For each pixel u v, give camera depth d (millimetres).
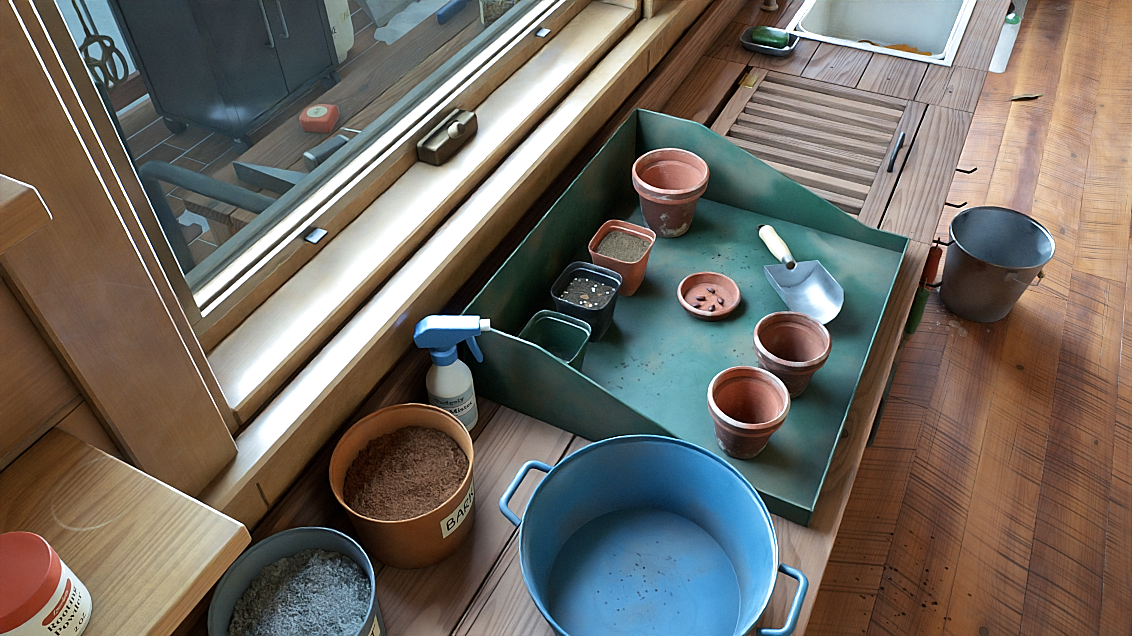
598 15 1524
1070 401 2316
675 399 1200
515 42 1338
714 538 1040
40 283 622
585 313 1228
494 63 1296
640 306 1336
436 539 991
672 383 1221
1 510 634
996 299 2445
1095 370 2392
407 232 1097
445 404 1116
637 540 1043
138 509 632
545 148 1272
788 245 1431
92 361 685
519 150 1270
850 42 1929
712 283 1361
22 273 607
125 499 638
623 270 1302
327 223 1074
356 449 1045
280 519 985
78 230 637
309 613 899
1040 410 2296
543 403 1151
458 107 1267
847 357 1248
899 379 2388
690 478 1024
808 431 1154
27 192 413
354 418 1088
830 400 1191
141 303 711
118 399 721
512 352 1107
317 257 1067
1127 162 3092
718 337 1284
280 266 1018
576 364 1181
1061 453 2195
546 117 1342
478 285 1262
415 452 1049
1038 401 2319
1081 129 3251
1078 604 1905
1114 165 3081
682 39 1792
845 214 1411
